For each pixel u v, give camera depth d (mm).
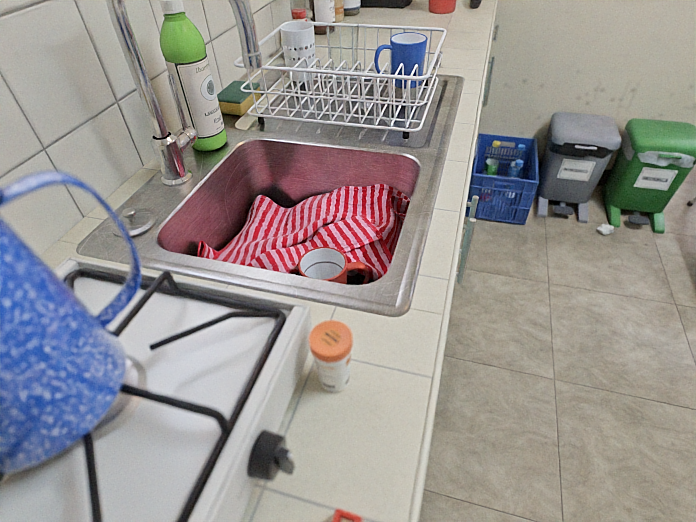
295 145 851
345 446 412
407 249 607
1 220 259
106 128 709
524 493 1200
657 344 1534
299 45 951
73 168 662
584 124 1895
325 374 425
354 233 767
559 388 1425
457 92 979
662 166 1827
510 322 1628
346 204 865
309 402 446
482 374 1473
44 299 274
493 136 2172
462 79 1031
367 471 395
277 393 384
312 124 908
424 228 636
